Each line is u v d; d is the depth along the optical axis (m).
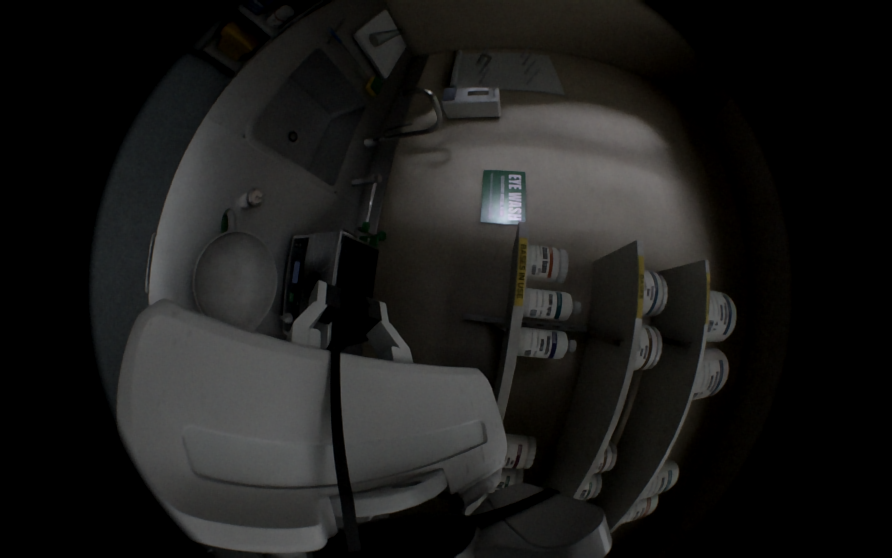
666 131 0.421
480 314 0.623
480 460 0.090
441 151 0.691
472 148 0.662
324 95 0.525
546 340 0.384
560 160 0.579
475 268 0.635
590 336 0.486
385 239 0.720
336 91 0.517
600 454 0.276
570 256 0.563
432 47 0.711
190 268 0.215
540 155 0.598
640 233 0.495
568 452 0.407
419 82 0.760
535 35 0.496
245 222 0.334
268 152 0.334
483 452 0.096
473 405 0.119
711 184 0.346
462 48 0.706
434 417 0.093
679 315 0.323
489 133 0.649
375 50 0.473
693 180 0.393
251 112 0.236
